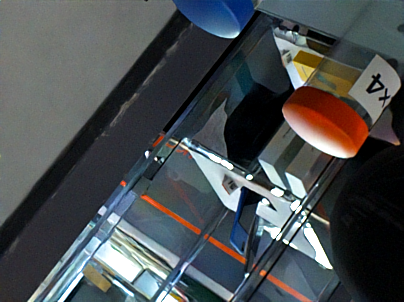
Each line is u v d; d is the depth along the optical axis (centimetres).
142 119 37.3
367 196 7.0
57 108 34.6
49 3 32.0
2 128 32.8
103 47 35.2
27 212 34.9
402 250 6.6
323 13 31.2
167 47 36.9
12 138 33.4
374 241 6.8
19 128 33.5
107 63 35.8
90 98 35.9
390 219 6.7
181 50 37.4
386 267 6.7
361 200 7.1
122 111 36.0
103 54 35.4
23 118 33.4
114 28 35.2
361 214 7.0
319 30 32.6
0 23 30.6
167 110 38.4
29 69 32.6
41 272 36.3
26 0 31.1
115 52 35.9
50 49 33.0
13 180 34.4
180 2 25.1
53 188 35.0
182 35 37.0
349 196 7.3
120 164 37.4
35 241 35.2
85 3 33.4
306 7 31.7
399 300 6.6
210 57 39.2
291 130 195.9
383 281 6.7
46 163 35.5
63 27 33.0
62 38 33.2
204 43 38.4
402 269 6.5
